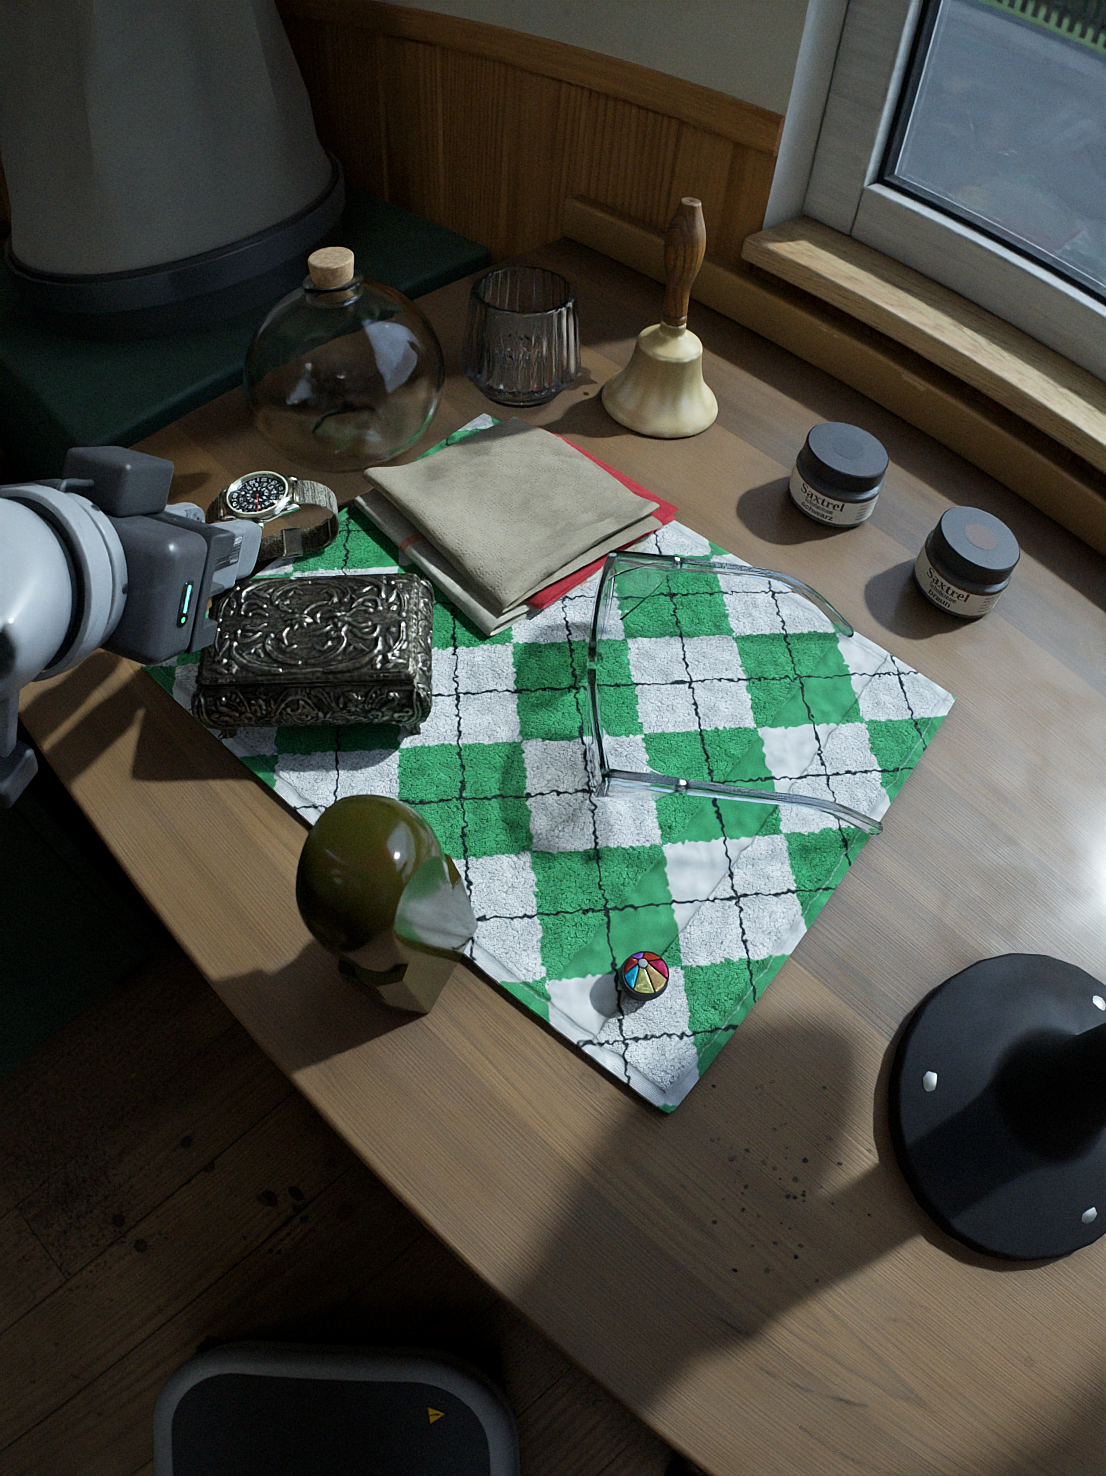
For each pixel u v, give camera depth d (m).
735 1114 0.361
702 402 0.595
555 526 0.517
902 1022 0.385
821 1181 0.345
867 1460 0.275
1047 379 0.564
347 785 0.433
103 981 1.140
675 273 0.517
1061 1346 0.298
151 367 0.687
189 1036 1.208
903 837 0.438
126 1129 1.123
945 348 0.576
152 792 0.428
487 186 0.830
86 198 0.609
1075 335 0.566
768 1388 0.295
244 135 0.640
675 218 0.490
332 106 0.902
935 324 0.588
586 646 0.487
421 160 0.868
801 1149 0.352
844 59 0.547
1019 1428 0.278
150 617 0.308
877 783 0.450
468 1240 0.326
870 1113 0.361
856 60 0.541
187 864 0.409
